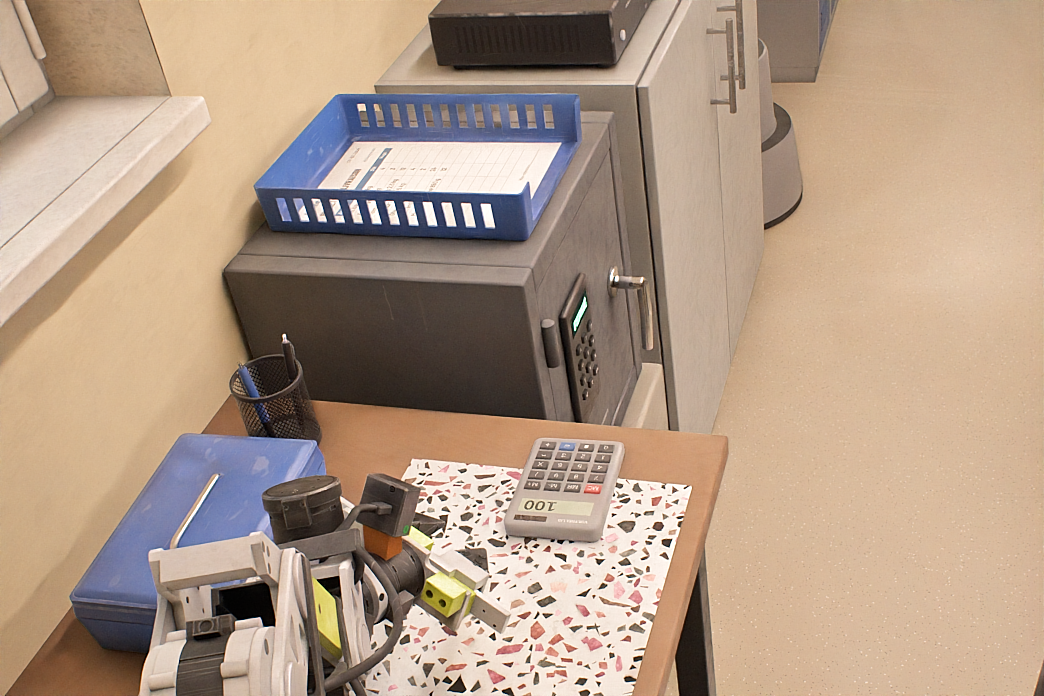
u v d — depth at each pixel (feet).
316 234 5.041
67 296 4.131
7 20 4.362
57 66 4.653
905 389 8.319
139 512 4.174
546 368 4.875
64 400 4.155
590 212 5.321
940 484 7.581
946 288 9.144
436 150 5.443
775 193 9.999
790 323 9.074
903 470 7.720
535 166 5.199
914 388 8.315
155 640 2.290
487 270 4.645
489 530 4.257
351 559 3.069
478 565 3.571
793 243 9.900
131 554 4.015
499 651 3.832
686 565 4.009
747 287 8.877
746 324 9.140
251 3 5.052
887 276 9.367
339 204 4.905
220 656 2.161
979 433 7.886
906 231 9.810
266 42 5.180
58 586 4.194
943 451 7.803
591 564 4.065
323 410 4.929
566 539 4.155
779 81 12.168
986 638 6.637
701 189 7.050
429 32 6.576
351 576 3.028
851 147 10.978
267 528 4.048
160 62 4.513
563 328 5.015
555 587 4.008
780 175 9.974
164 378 4.677
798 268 9.615
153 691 2.125
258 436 4.632
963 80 11.677
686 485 4.296
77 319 4.187
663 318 6.517
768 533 7.460
